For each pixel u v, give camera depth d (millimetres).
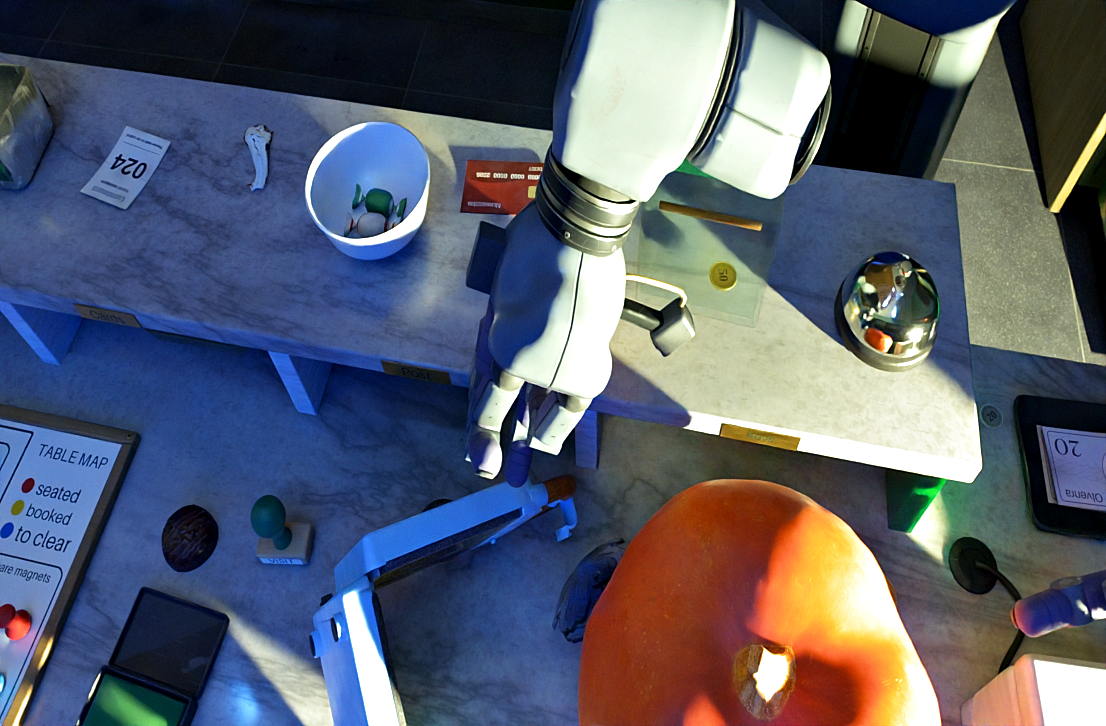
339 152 746
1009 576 723
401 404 833
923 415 641
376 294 721
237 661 724
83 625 746
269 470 807
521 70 2312
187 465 814
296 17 2460
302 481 800
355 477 798
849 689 493
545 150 790
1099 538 726
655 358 677
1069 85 1937
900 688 501
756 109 393
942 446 629
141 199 786
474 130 806
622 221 438
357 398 839
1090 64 1848
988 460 774
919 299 635
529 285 452
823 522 553
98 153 816
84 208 784
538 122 2217
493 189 769
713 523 549
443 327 702
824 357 669
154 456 820
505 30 2391
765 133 397
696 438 799
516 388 469
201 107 839
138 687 704
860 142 1396
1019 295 1887
